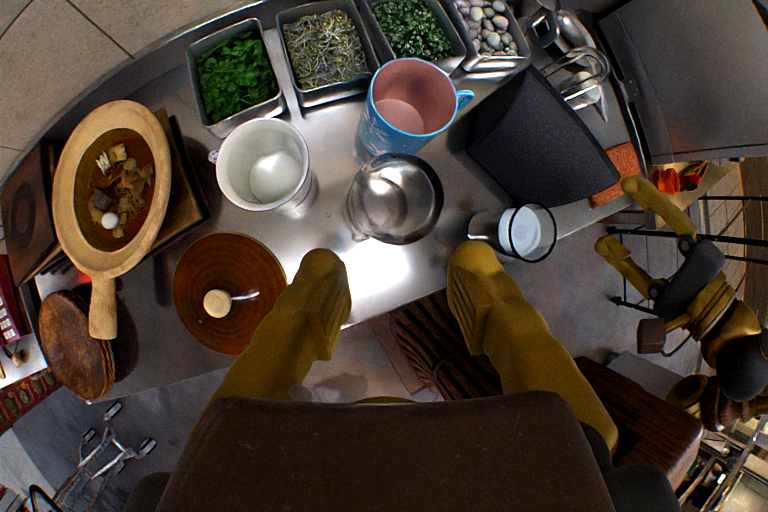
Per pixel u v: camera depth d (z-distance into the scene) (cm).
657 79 38.8
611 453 29.1
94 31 16.2
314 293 10.3
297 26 33.2
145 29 22.5
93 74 23.0
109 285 26.6
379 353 135.7
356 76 35.1
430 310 107.9
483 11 36.8
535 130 31.4
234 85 31.5
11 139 16.9
